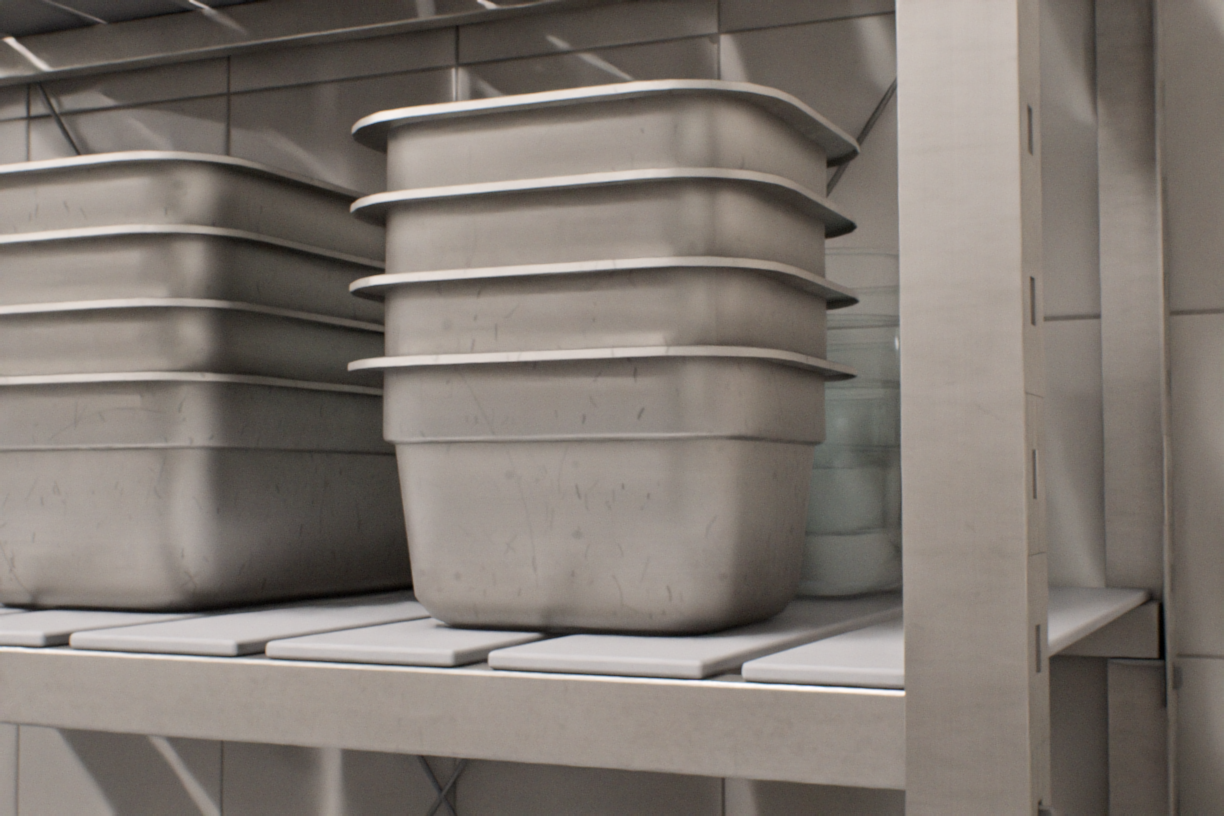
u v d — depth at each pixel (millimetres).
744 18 970
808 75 952
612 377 564
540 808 1000
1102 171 871
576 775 991
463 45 1048
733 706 491
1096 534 874
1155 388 855
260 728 560
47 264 694
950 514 461
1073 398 882
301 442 730
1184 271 862
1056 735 878
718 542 565
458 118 594
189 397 672
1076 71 889
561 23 1019
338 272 760
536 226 579
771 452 599
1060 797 875
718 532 565
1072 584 878
